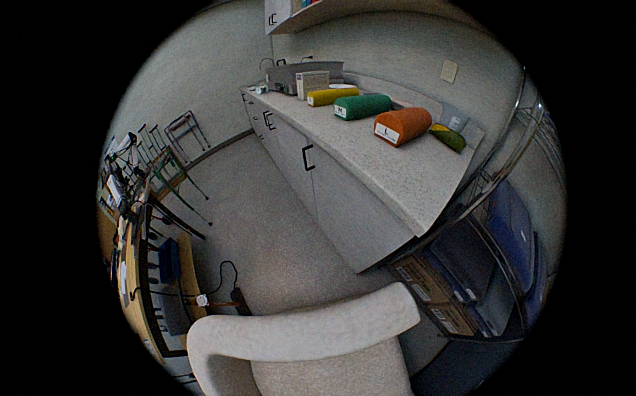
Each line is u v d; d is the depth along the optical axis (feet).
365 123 1.277
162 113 2.328
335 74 1.942
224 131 5.781
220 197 4.363
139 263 0.596
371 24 1.084
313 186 2.227
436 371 0.921
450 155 1.075
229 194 4.442
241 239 3.532
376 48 1.508
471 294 1.060
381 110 1.444
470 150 1.245
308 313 1.005
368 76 2.130
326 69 1.782
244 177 4.915
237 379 0.488
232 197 4.366
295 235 3.686
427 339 1.963
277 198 4.358
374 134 1.120
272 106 1.711
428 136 1.249
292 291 2.871
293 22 1.366
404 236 0.953
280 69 1.684
